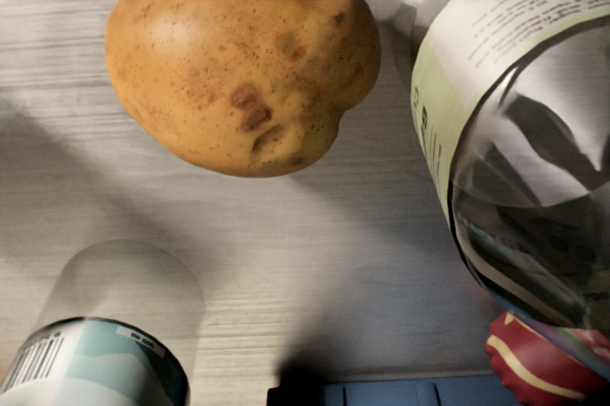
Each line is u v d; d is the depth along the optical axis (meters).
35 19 0.280
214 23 0.216
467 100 0.141
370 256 0.325
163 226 0.319
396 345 0.346
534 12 0.144
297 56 0.220
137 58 0.225
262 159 0.234
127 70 0.230
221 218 0.317
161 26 0.220
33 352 0.254
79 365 0.243
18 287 0.332
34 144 0.302
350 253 0.325
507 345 0.298
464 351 0.347
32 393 0.232
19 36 0.283
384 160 0.306
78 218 0.317
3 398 0.237
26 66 0.288
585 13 0.132
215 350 0.347
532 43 0.133
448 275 0.330
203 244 0.323
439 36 0.175
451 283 0.331
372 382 0.353
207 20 0.216
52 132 0.300
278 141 0.231
